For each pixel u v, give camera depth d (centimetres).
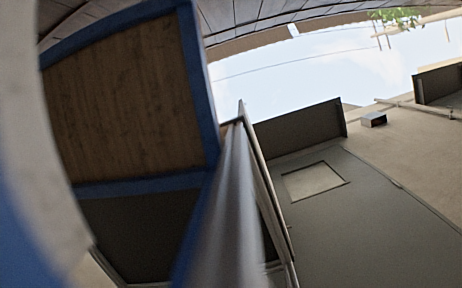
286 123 207.5
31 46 11.1
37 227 10.4
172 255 70.9
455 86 193.6
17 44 9.5
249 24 134.0
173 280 16.3
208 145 41.9
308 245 92.3
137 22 37.3
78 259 13.6
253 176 59.2
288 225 112.3
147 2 34.1
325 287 66.2
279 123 207.5
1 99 8.5
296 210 123.0
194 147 45.7
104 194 45.0
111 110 43.3
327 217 106.3
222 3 85.9
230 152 34.4
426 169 102.4
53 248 11.3
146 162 46.6
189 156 46.3
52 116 43.2
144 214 66.0
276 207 67.3
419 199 84.4
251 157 56.9
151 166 46.9
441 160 101.3
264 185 59.4
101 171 47.2
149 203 64.8
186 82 42.1
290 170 177.1
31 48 11.2
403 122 181.0
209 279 10.1
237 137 40.0
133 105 43.1
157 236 68.5
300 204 127.4
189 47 36.9
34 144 11.8
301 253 89.0
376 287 55.6
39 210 11.1
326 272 73.1
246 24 132.6
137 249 70.6
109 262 73.6
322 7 129.4
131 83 41.9
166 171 47.2
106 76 41.2
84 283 97.0
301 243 95.4
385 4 142.0
